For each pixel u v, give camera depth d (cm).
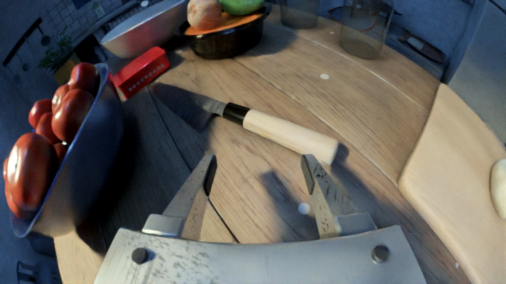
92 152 11.7
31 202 5.7
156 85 27.5
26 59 61.4
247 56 28.6
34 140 6.7
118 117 16.3
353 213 7.5
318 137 15.6
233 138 19.8
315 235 13.6
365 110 19.7
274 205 15.5
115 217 16.1
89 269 12.4
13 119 59.4
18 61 52.8
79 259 13.0
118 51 28.5
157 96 26.3
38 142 7.0
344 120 19.3
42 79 91.0
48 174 7.6
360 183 15.3
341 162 16.7
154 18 25.6
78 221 11.3
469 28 36.2
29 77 74.7
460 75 49.1
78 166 10.1
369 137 17.7
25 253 33.0
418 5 74.2
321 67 24.9
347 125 18.9
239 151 18.9
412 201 12.6
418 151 14.1
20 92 70.9
